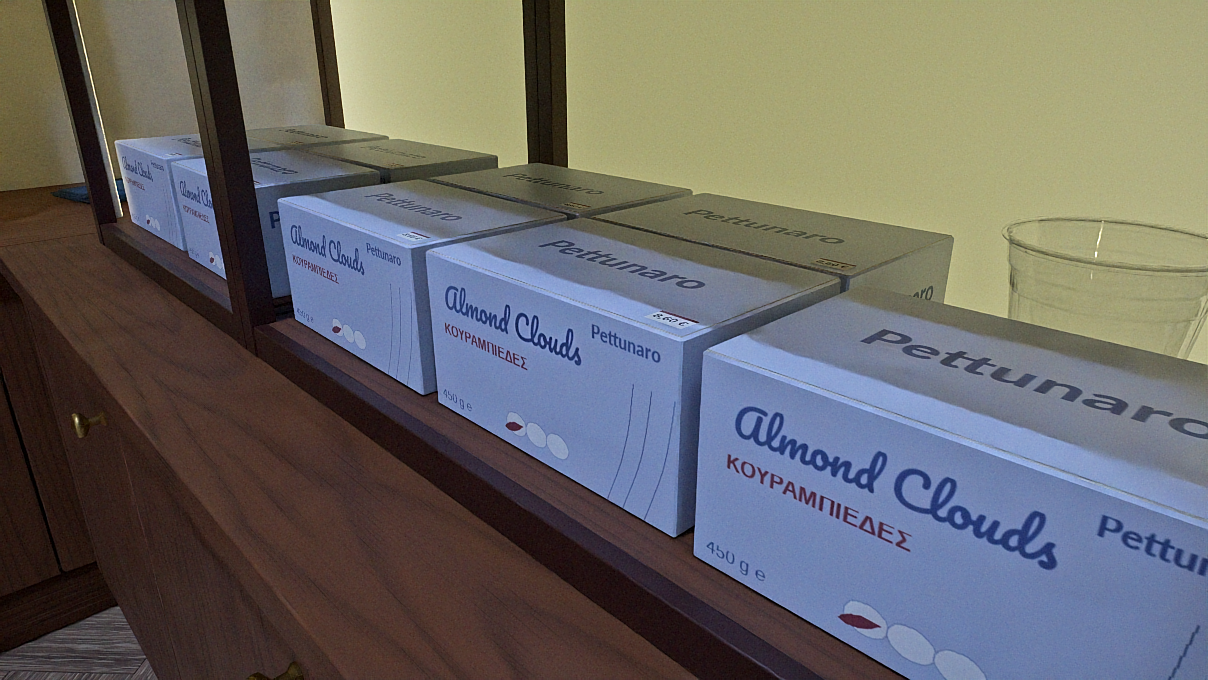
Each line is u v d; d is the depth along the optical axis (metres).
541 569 0.368
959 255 0.511
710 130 0.634
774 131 0.590
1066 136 0.449
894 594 0.265
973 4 0.467
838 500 0.272
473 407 0.445
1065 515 0.218
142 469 0.621
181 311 0.714
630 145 0.703
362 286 0.508
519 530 0.379
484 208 0.543
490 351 0.417
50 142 1.301
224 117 0.549
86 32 1.294
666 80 0.654
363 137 0.917
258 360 0.606
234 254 0.587
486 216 0.520
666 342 0.318
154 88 1.381
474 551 0.382
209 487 0.437
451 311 0.436
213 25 0.529
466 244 0.451
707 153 0.642
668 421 0.329
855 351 0.298
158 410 0.526
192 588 0.590
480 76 0.840
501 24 0.793
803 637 0.291
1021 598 0.233
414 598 0.350
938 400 0.258
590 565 0.341
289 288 0.670
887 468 0.255
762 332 0.317
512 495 0.380
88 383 0.623
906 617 0.264
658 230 0.481
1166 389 0.265
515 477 0.396
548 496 0.380
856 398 0.260
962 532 0.241
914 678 0.268
